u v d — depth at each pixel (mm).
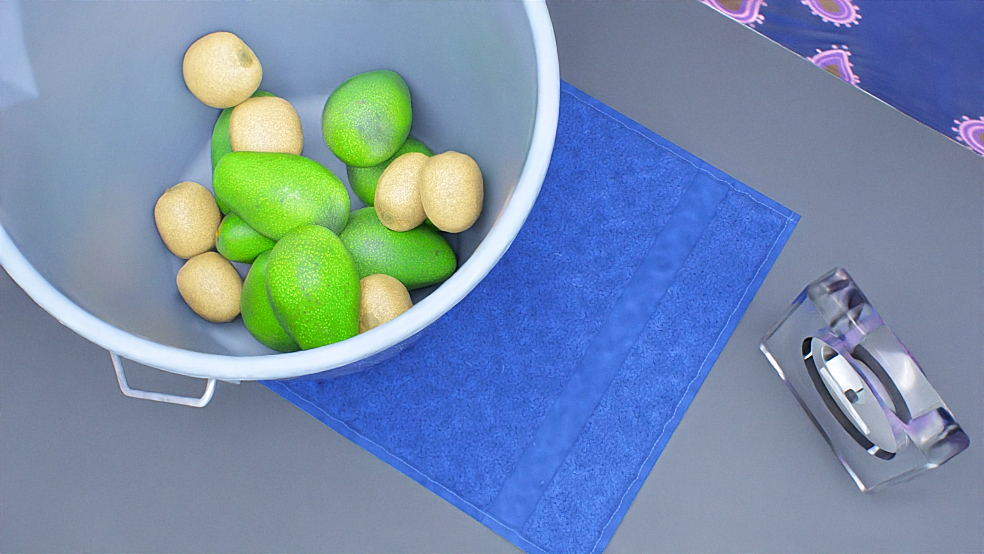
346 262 839
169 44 885
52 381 951
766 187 985
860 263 970
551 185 982
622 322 956
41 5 764
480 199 852
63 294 684
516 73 763
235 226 901
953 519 924
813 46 990
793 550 919
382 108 875
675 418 938
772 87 1005
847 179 987
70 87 818
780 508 926
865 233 976
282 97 986
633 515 925
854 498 928
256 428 942
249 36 920
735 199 979
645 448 933
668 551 919
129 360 954
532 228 974
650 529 923
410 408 941
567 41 1015
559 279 964
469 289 681
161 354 670
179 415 944
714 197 980
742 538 921
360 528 924
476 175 849
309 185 861
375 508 927
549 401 942
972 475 932
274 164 865
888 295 964
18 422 943
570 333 954
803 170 989
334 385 945
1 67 759
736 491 929
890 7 894
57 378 951
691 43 1015
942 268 969
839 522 924
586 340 953
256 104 899
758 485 930
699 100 1003
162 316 883
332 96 889
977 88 919
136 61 870
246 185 861
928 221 978
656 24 1019
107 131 871
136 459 936
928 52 915
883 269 969
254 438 940
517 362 949
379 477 933
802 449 937
